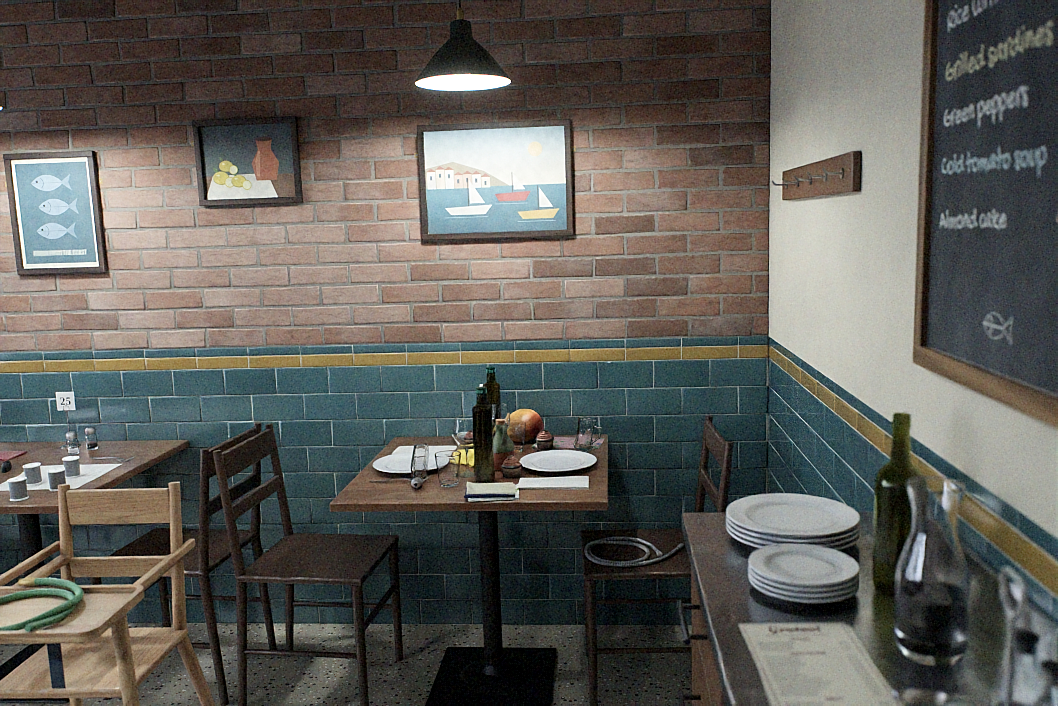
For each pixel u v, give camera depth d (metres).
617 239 3.161
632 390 3.239
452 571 3.402
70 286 3.355
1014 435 1.258
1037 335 1.167
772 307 3.083
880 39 1.828
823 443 2.387
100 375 3.397
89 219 3.298
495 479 2.727
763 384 3.197
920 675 1.203
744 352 3.184
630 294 3.186
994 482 1.327
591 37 3.067
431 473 2.818
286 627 3.204
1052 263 1.124
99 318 3.365
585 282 3.193
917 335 1.581
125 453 3.215
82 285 3.351
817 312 2.422
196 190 3.260
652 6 3.036
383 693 2.943
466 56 2.499
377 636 3.357
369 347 3.294
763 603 1.442
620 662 3.097
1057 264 1.112
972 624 1.346
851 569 1.456
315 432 3.363
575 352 3.234
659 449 3.264
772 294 3.078
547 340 3.241
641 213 3.144
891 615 1.384
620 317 3.205
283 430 3.371
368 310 3.274
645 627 3.357
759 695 1.165
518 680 2.955
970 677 1.194
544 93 3.105
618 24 3.050
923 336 1.568
